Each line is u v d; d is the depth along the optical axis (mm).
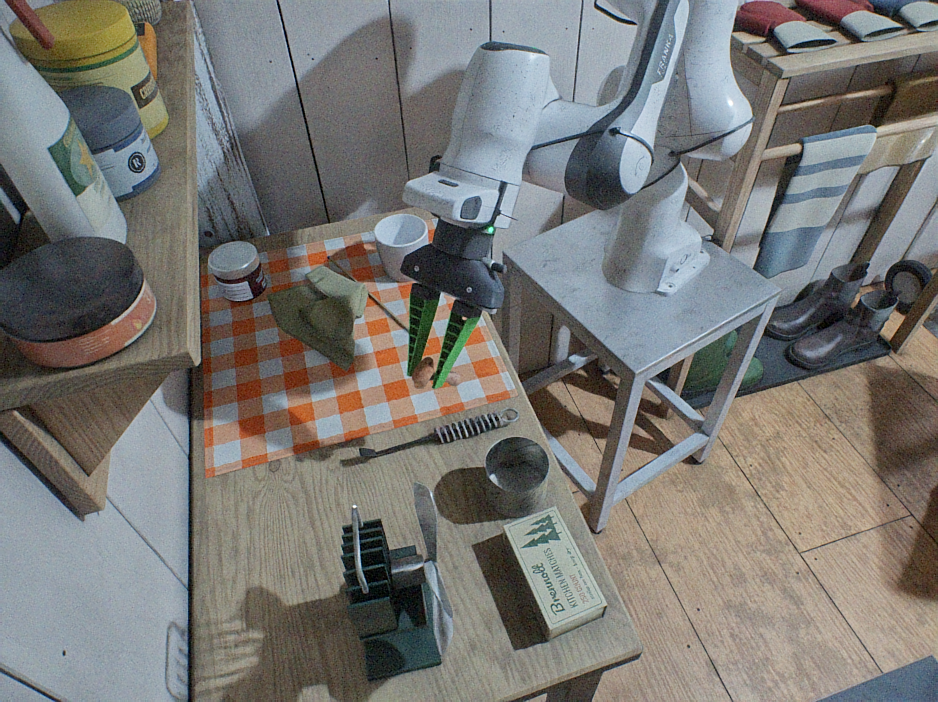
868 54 1089
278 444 828
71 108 505
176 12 820
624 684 1312
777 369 1887
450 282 679
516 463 802
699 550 1508
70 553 476
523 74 607
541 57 614
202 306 1009
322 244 1114
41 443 432
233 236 1136
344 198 1296
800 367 1891
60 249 421
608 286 1242
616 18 735
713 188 1602
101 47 530
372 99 1170
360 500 772
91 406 439
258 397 881
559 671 639
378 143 1235
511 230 1492
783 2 1259
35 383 398
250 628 670
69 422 442
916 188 1861
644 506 1588
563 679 636
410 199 612
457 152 634
